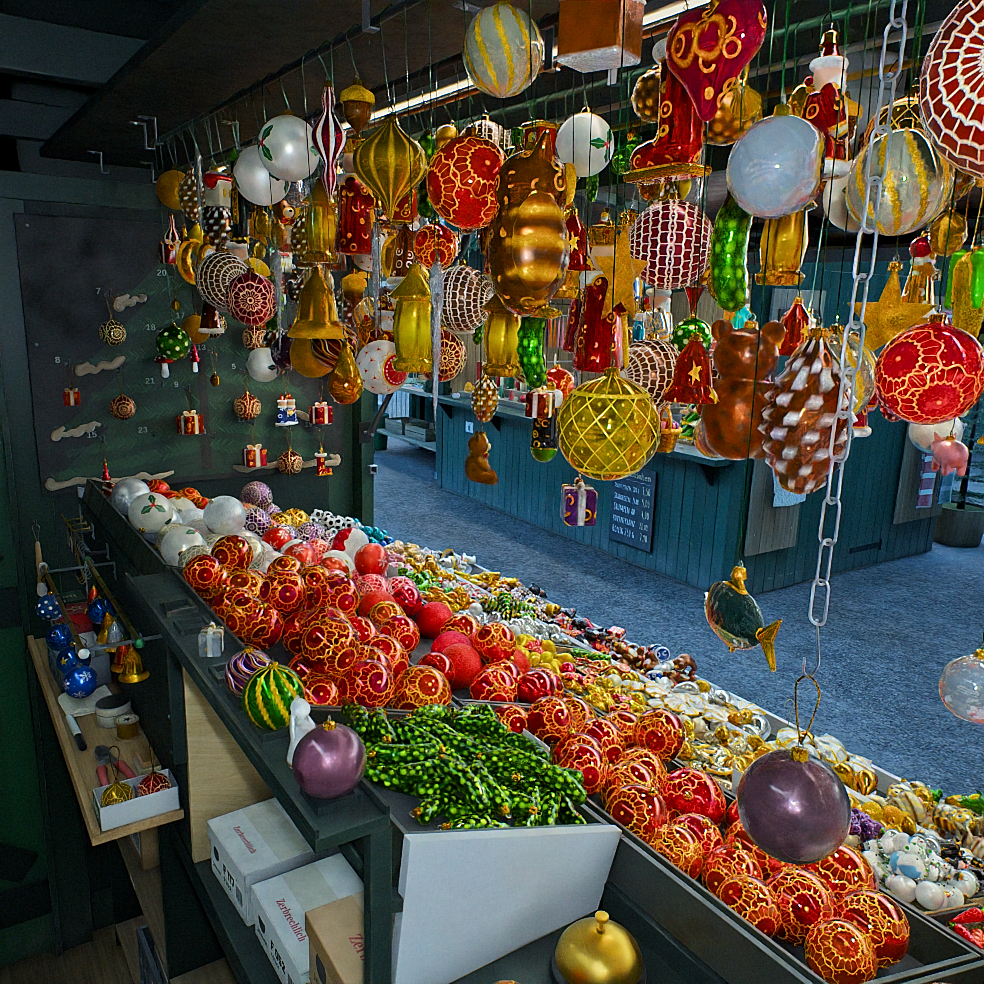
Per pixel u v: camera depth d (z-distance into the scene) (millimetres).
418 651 1449
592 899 833
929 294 842
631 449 528
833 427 417
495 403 1205
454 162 628
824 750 1413
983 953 810
